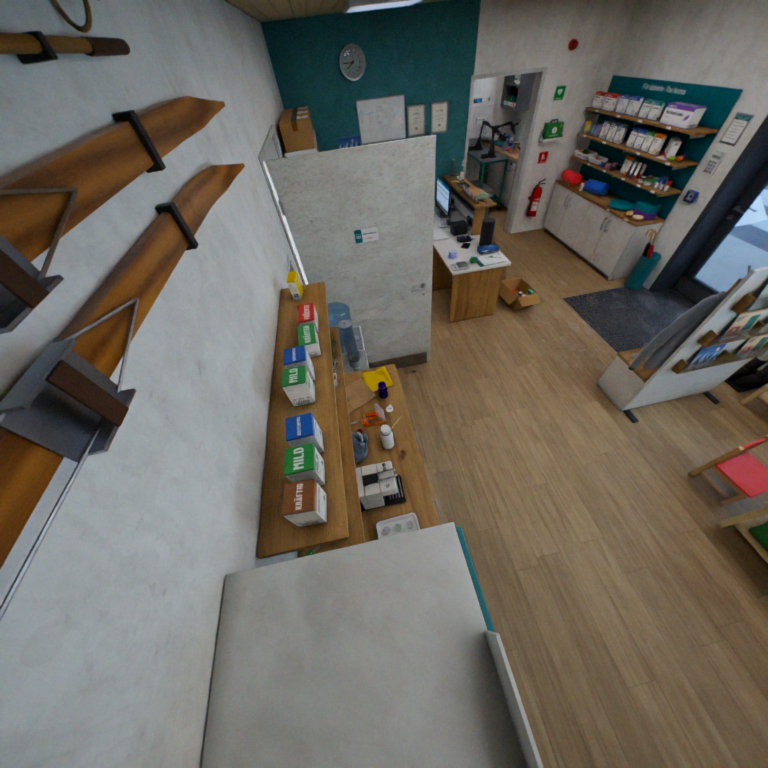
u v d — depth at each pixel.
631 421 2.724
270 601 0.572
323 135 3.734
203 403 0.666
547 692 1.671
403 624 0.534
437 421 2.893
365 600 0.562
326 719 0.465
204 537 0.574
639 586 1.945
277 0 1.807
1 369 0.308
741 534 2.081
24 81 0.390
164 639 0.436
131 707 0.365
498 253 3.427
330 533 0.772
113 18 0.607
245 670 0.510
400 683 0.485
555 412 2.851
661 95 3.271
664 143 3.353
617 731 1.554
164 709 0.409
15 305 0.294
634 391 2.593
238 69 1.623
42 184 0.361
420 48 3.306
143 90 0.670
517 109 5.399
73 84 0.473
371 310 2.679
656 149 3.275
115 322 0.432
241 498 0.743
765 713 1.543
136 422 0.471
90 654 0.334
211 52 1.212
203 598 0.535
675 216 3.438
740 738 1.497
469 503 2.377
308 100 3.458
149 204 0.614
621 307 3.758
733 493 2.258
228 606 0.572
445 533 0.626
